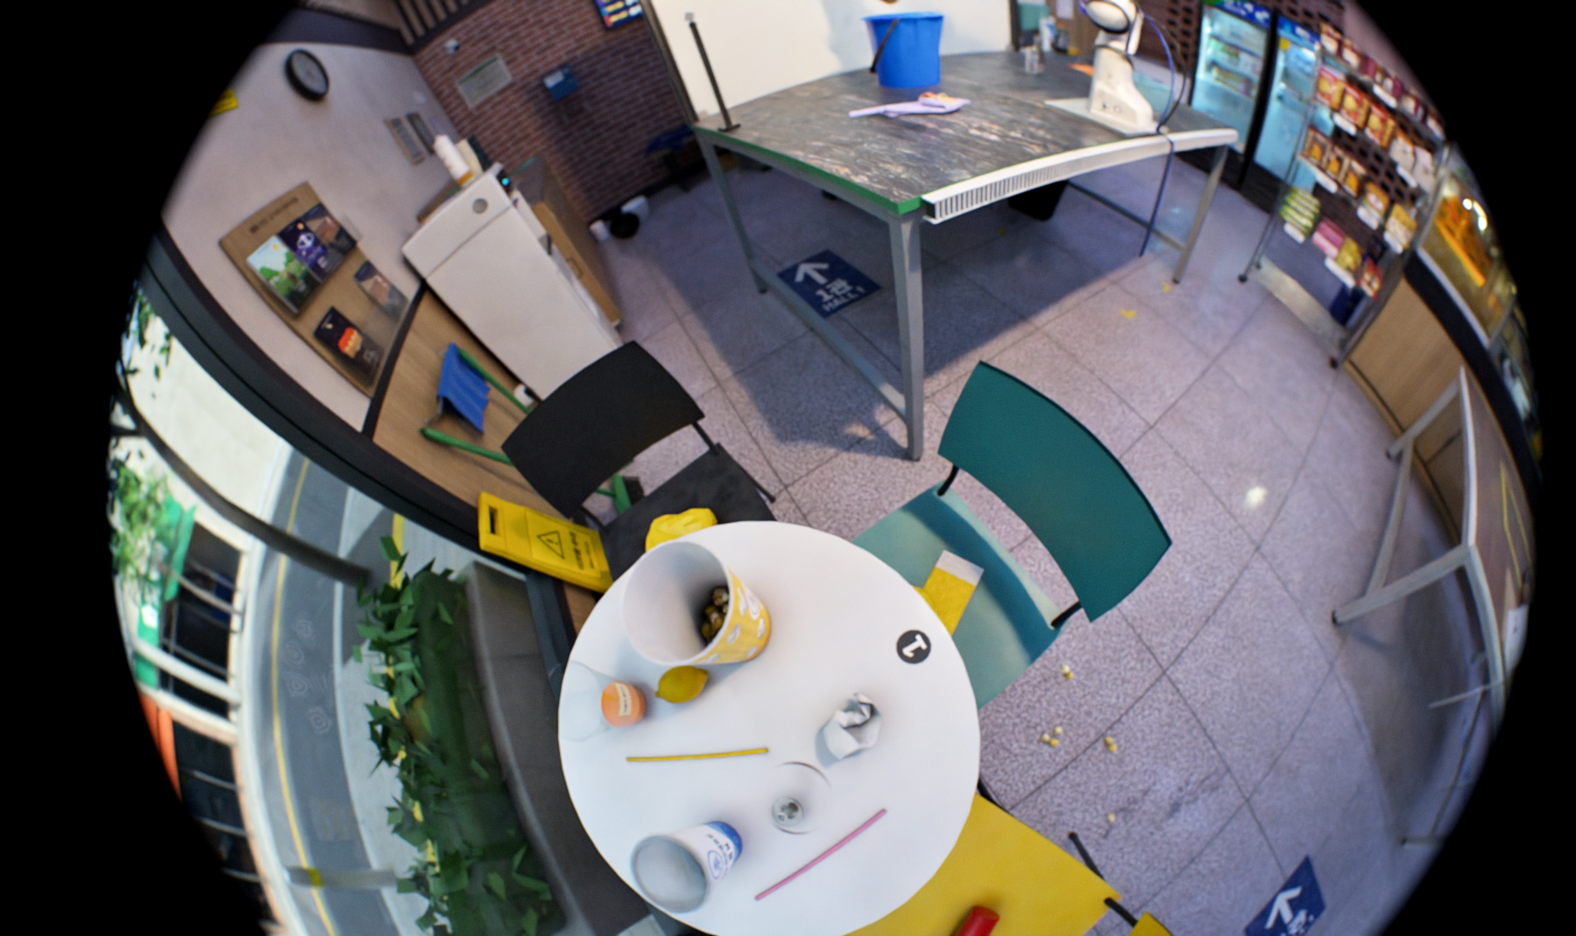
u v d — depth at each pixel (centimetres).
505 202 97.7
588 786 45.7
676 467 159.1
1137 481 120.5
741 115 111.1
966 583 76.1
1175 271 152.3
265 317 28.9
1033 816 84.4
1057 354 149.5
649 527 95.4
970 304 169.6
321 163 39.4
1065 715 95.6
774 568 56.4
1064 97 86.2
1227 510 107.4
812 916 34.2
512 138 202.3
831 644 50.4
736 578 42.6
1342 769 48.1
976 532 79.8
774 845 39.6
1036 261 176.8
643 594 42.7
